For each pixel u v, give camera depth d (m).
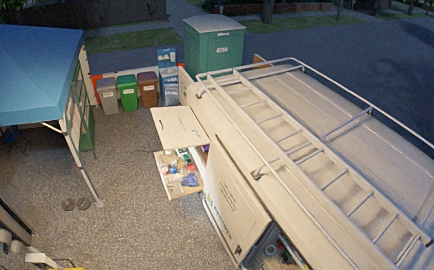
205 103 2.536
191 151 3.032
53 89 2.330
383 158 1.513
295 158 1.699
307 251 0.978
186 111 2.796
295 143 1.861
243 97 2.602
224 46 4.873
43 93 2.173
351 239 0.932
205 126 2.452
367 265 0.711
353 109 2.286
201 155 2.747
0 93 2.027
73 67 3.247
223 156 1.946
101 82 5.013
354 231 0.879
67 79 2.767
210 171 2.244
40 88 2.198
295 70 3.282
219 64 5.009
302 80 2.955
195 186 2.592
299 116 2.219
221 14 5.694
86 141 3.940
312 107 2.358
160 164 2.935
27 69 2.372
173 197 2.439
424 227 0.735
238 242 1.693
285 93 2.654
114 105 5.157
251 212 1.497
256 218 1.436
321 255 0.905
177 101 5.296
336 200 1.255
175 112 2.738
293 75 3.097
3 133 3.669
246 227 1.559
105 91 4.893
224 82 2.724
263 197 1.450
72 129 2.794
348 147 1.726
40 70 2.519
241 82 2.924
